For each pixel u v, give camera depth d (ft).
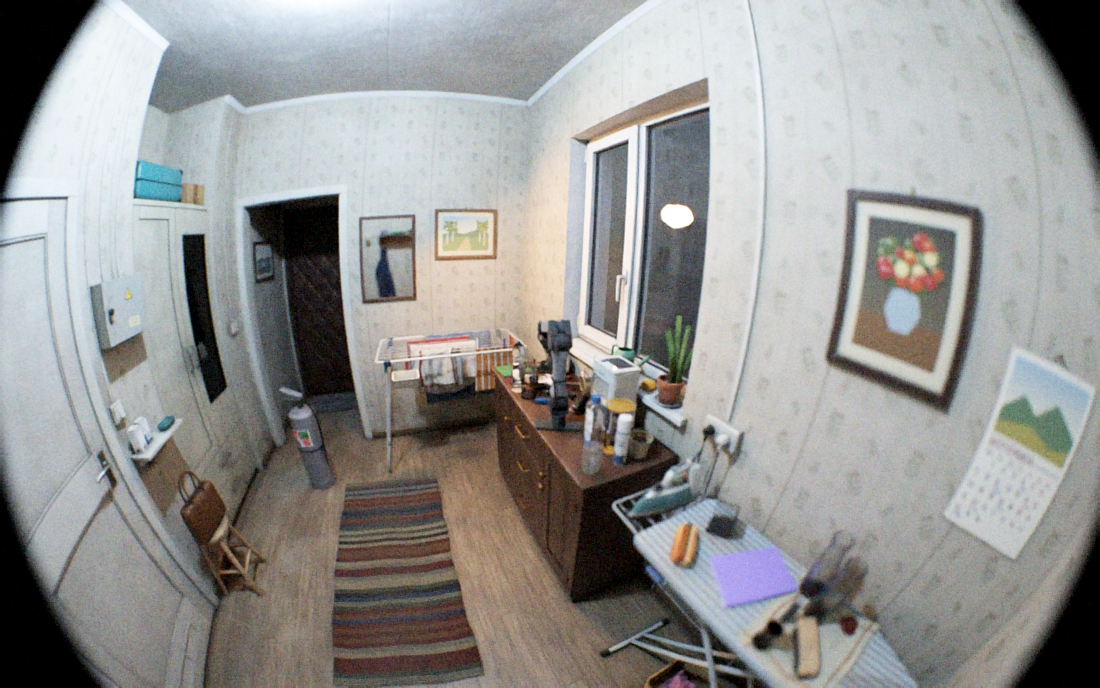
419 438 8.792
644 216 4.979
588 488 3.501
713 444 3.572
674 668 3.049
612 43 4.153
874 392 1.845
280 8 1.883
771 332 2.801
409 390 8.646
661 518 4.482
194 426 3.645
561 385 4.518
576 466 3.844
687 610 3.828
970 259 0.952
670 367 4.260
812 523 2.292
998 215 0.654
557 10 3.510
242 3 1.308
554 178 6.752
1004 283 0.716
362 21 3.043
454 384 7.647
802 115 1.999
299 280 9.149
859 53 1.214
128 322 1.822
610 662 3.290
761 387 2.947
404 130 6.601
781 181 2.420
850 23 1.112
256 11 1.648
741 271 3.052
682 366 4.157
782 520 2.625
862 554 1.717
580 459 3.982
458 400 9.363
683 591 2.121
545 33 4.224
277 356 8.194
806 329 2.444
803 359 2.492
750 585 2.020
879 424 1.787
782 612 1.697
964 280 1.038
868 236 1.749
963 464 1.015
